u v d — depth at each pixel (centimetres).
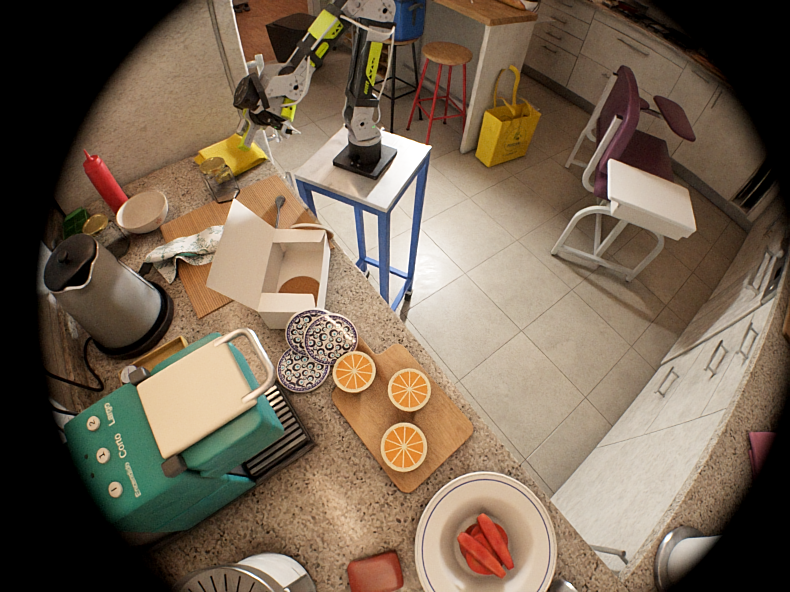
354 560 47.4
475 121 228.2
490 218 214.7
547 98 308.7
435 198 219.8
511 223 214.1
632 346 175.2
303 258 75.7
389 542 50.0
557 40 280.6
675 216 134.0
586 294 190.3
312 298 62.5
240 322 67.0
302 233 69.8
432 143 250.8
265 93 64.4
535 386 159.4
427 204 216.3
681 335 165.0
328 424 58.6
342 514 51.5
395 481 53.8
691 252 218.2
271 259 67.6
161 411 32.6
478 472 53.0
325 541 49.2
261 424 34.9
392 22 65.5
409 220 207.7
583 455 144.2
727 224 240.9
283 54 289.8
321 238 69.7
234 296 56.3
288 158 229.1
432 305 177.6
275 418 40.2
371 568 45.9
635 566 49.6
